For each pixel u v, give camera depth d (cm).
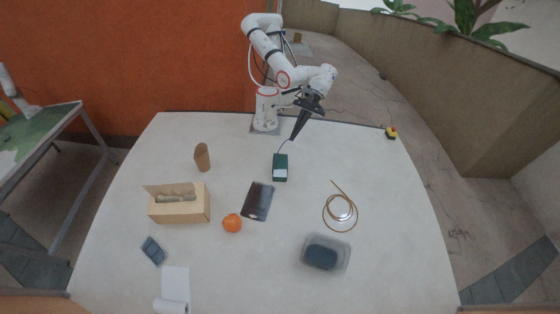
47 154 135.4
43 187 101.1
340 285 46.9
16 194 79.7
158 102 119.7
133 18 66.6
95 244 41.5
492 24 107.3
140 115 128.9
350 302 42.2
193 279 44.5
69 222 76.7
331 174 80.0
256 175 76.5
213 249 53.1
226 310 39.1
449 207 143.4
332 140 96.2
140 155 77.0
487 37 132.3
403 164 88.6
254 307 41.0
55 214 88.3
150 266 43.7
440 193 157.9
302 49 494.6
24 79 70.7
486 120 132.2
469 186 167.7
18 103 56.6
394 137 101.2
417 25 247.7
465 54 150.2
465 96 167.5
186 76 104.6
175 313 32.2
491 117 123.3
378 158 90.0
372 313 38.4
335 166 83.5
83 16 53.5
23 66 60.5
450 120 206.6
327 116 236.1
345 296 43.9
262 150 86.7
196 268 47.3
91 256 37.7
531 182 134.0
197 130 93.1
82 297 26.2
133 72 96.9
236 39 87.4
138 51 85.2
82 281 29.9
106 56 81.8
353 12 582.3
